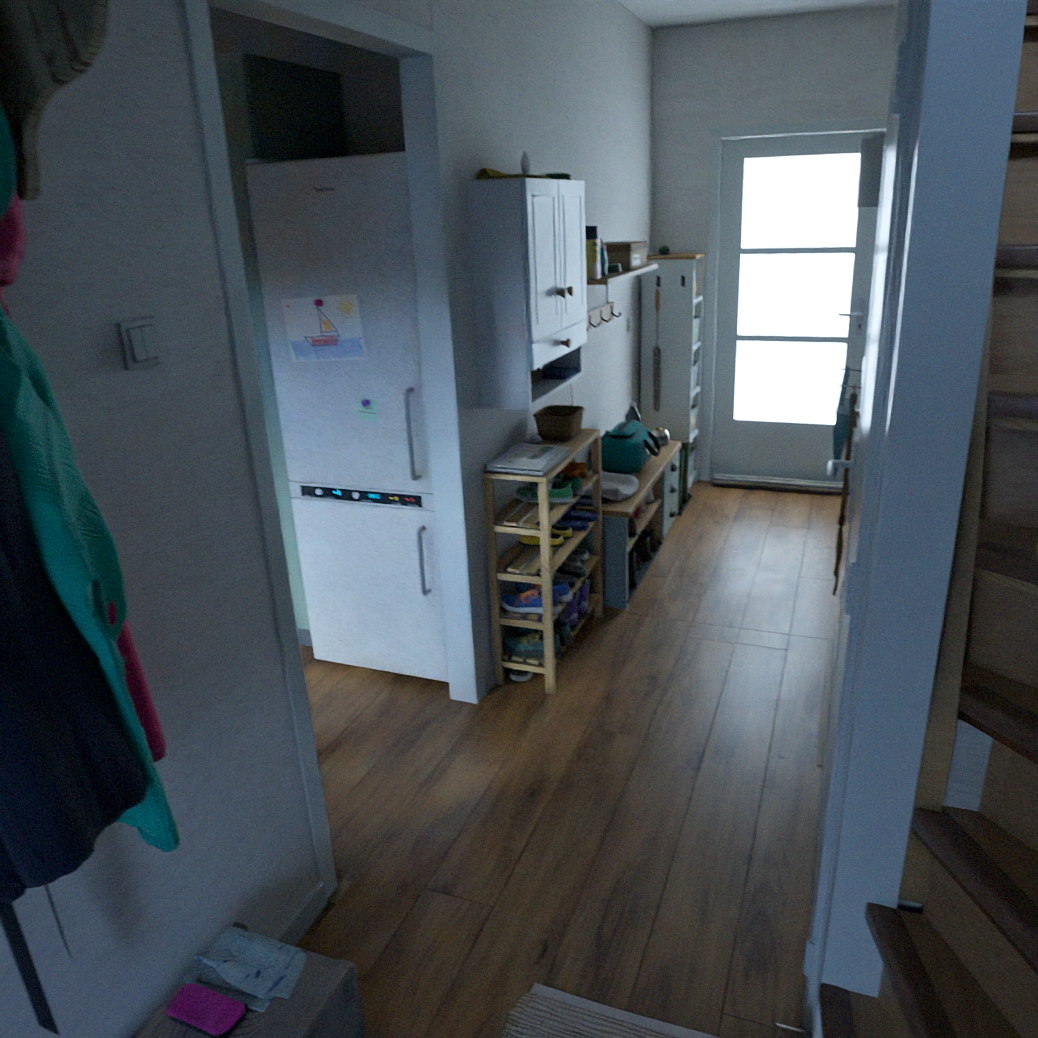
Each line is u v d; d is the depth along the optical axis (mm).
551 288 2806
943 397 1048
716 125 4618
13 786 991
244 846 1838
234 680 1761
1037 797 1145
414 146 2406
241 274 1664
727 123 4594
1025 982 1091
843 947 1386
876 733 1235
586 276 3368
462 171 2546
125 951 1528
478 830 2406
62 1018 1401
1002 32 899
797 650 3288
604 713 2938
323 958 1651
